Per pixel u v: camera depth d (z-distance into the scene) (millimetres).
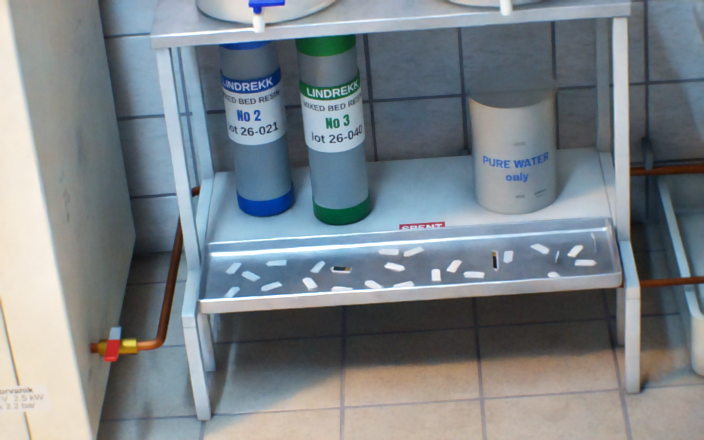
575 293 3012
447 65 3028
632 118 3074
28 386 2606
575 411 2749
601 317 2949
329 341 2956
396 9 2615
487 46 3009
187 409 2835
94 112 2841
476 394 2806
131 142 3108
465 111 3073
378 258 2790
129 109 3076
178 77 3045
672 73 3029
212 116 3082
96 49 2890
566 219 2799
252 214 2927
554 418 2739
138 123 3090
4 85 2360
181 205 2757
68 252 2578
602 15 2583
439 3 2620
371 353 2920
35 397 2616
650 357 2846
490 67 3029
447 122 3082
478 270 2739
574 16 2584
